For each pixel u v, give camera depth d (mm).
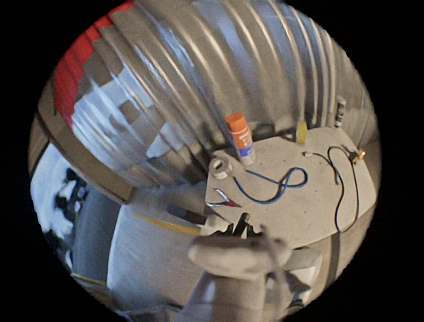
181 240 1095
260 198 386
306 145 392
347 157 199
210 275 64
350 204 113
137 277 791
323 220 182
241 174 500
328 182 240
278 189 367
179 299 488
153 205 1698
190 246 72
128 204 2100
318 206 226
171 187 1774
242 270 54
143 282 717
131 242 1334
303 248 370
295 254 353
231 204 424
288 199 320
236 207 413
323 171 277
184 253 961
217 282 51
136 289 597
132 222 1657
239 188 461
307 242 178
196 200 1396
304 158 367
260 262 52
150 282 717
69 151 992
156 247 1131
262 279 50
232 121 363
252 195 412
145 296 502
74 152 1118
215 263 62
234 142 433
